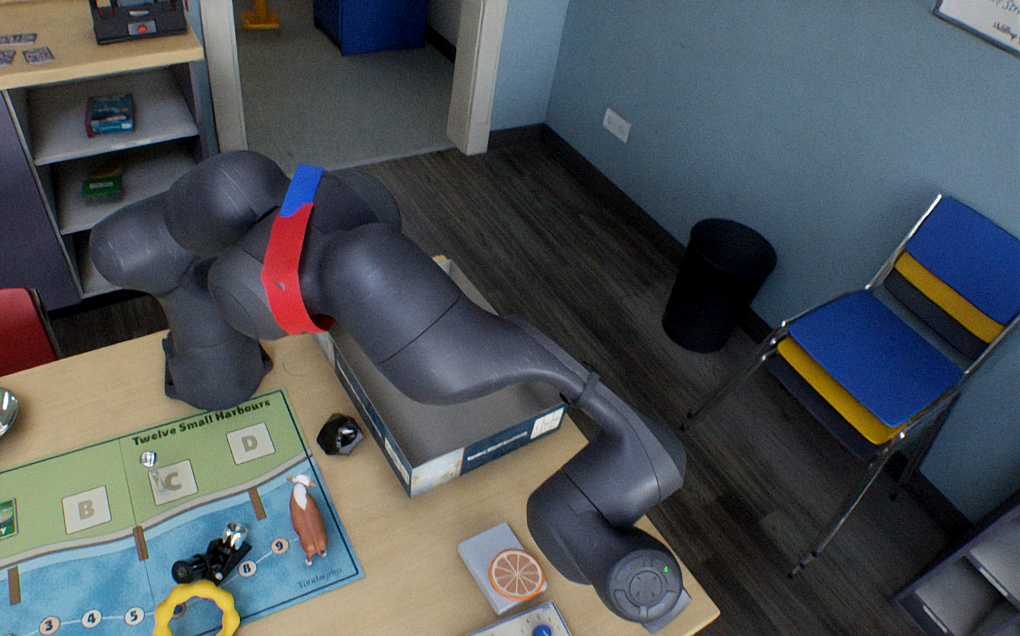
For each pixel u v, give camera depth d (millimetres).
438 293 599
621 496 653
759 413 2269
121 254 793
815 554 1723
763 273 2294
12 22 1670
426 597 913
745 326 2557
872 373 1623
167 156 2199
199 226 684
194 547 903
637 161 2816
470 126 3046
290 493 991
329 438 1051
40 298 1180
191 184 673
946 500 1989
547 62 3052
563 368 645
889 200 1901
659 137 2661
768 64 2119
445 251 2627
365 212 670
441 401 618
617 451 666
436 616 896
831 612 1767
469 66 2883
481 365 609
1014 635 1671
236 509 956
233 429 1053
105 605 822
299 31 3944
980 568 1537
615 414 661
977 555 1555
